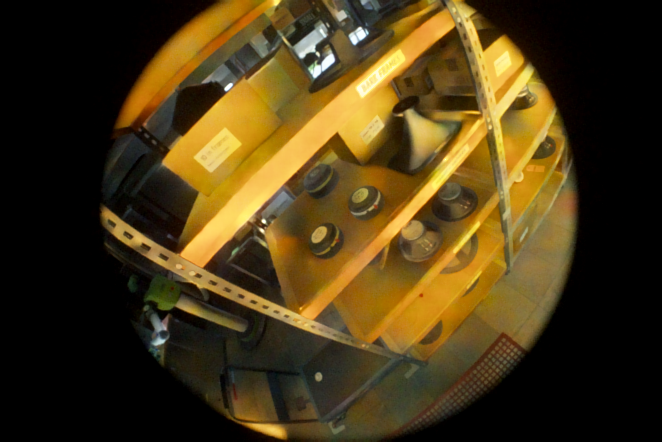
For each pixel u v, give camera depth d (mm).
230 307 3133
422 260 864
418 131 657
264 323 2425
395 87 2224
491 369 1069
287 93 2159
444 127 674
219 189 530
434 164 637
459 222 873
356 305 917
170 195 5764
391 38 499
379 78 424
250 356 2264
